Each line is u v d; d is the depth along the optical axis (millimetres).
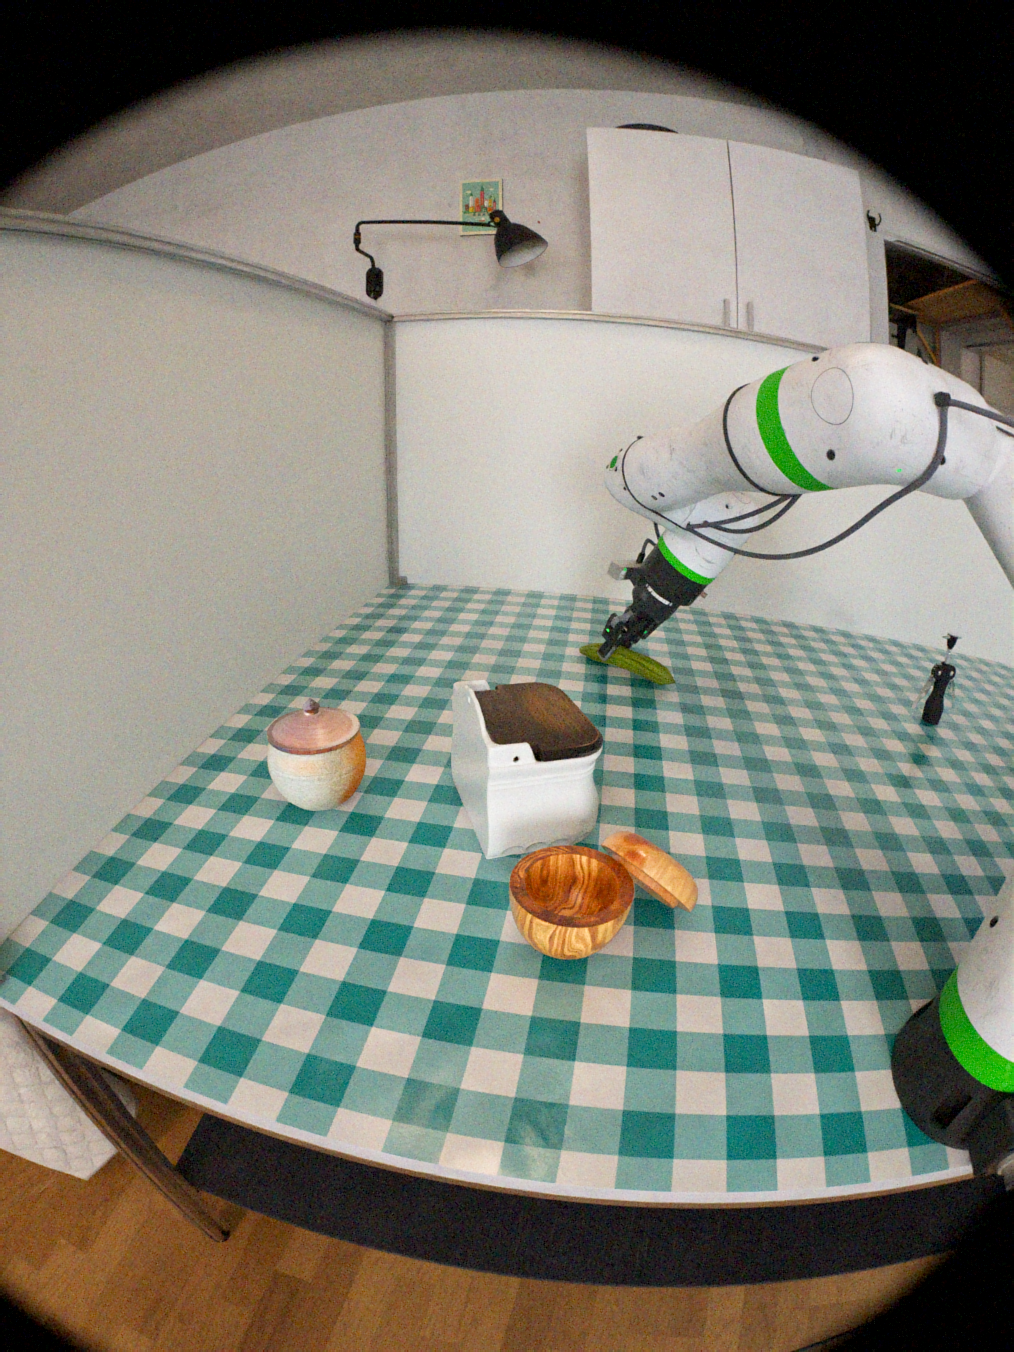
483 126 1376
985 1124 256
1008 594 1127
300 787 653
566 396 1237
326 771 649
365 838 651
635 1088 388
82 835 600
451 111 1358
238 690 908
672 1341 617
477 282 1705
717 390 1146
